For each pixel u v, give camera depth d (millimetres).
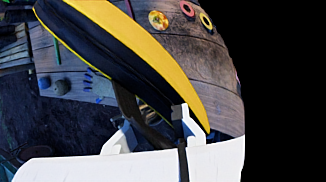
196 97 156
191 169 68
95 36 112
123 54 114
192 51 413
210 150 64
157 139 111
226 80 309
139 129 111
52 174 127
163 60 135
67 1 107
